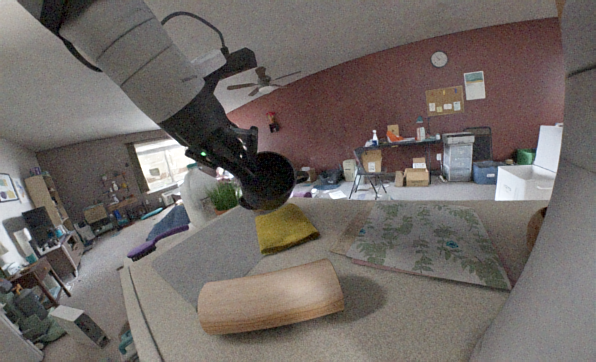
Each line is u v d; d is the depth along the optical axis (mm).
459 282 115
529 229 95
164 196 4358
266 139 4498
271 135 4357
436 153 2448
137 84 106
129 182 3730
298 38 1817
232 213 427
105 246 2296
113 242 2432
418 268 145
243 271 207
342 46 2163
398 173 2569
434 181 2320
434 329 88
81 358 535
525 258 99
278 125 4128
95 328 659
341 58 2603
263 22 1395
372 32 1800
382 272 160
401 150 2784
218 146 203
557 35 825
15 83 640
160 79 112
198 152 240
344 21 1543
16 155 1308
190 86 136
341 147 3431
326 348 101
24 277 644
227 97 3571
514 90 1453
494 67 1520
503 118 1668
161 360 96
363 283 154
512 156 1721
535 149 1421
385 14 1410
